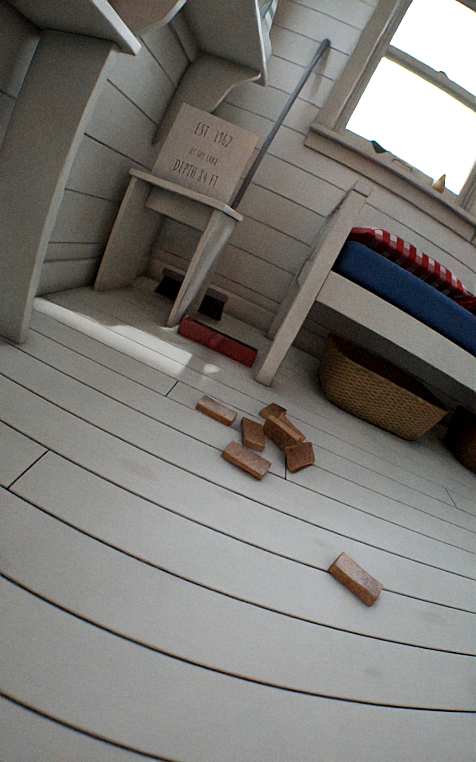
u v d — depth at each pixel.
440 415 1.028
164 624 0.286
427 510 0.731
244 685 0.261
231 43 0.707
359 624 0.376
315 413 0.946
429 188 1.183
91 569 0.300
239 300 1.473
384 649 0.352
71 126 0.417
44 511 0.332
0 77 0.360
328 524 0.539
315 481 0.639
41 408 0.462
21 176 0.450
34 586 0.255
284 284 1.444
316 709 0.259
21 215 0.475
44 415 0.454
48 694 0.185
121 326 0.860
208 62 0.817
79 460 0.418
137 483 0.436
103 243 1.012
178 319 1.043
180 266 1.451
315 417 0.917
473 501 0.910
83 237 0.877
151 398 0.633
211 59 0.812
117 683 0.218
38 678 0.192
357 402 1.032
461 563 0.589
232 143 0.875
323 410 0.990
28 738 0.152
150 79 0.716
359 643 0.349
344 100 1.110
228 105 1.172
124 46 0.375
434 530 0.663
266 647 0.306
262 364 0.928
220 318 1.297
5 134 0.422
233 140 0.871
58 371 0.561
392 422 1.052
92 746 0.168
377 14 0.940
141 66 0.650
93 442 0.460
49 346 0.614
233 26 0.621
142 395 0.627
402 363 1.521
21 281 0.519
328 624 0.361
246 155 0.896
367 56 1.023
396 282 0.818
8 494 0.319
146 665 0.243
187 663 0.261
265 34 0.692
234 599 0.346
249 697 0.251
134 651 0.250
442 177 1.175
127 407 0.572
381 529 0.588
